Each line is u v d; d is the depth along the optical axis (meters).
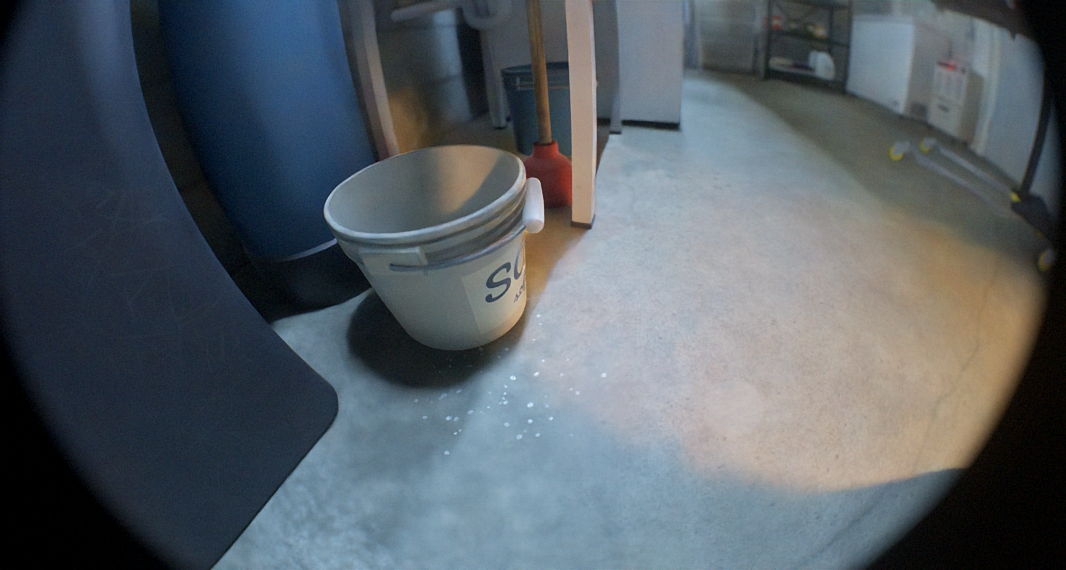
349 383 0.261
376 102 0.531
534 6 0.429
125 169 0.077
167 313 0.097
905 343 0.152
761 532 0.070
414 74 0.862
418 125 0.918
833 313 0.247
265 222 0.290
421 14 0.665
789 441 0.140
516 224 0.265
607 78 0.903
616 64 0.793
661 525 0.112
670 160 0.707
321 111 0.303
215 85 0.206
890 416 0.093
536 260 0.438
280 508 0.107
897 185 0.453
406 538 0.113
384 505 0.141
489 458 0.193
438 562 0.094
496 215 0.236
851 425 0.117
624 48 0.833
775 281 0.325
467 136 1.019
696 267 0.381
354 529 0.111
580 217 0.490
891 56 1.067
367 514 0.129
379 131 0.563
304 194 0.306
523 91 0.700
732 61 2.453
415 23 0.816
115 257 0.069
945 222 0.273
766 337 0.255
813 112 1.123
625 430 0.204
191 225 0.132
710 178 0.606
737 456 0.149
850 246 0.336
